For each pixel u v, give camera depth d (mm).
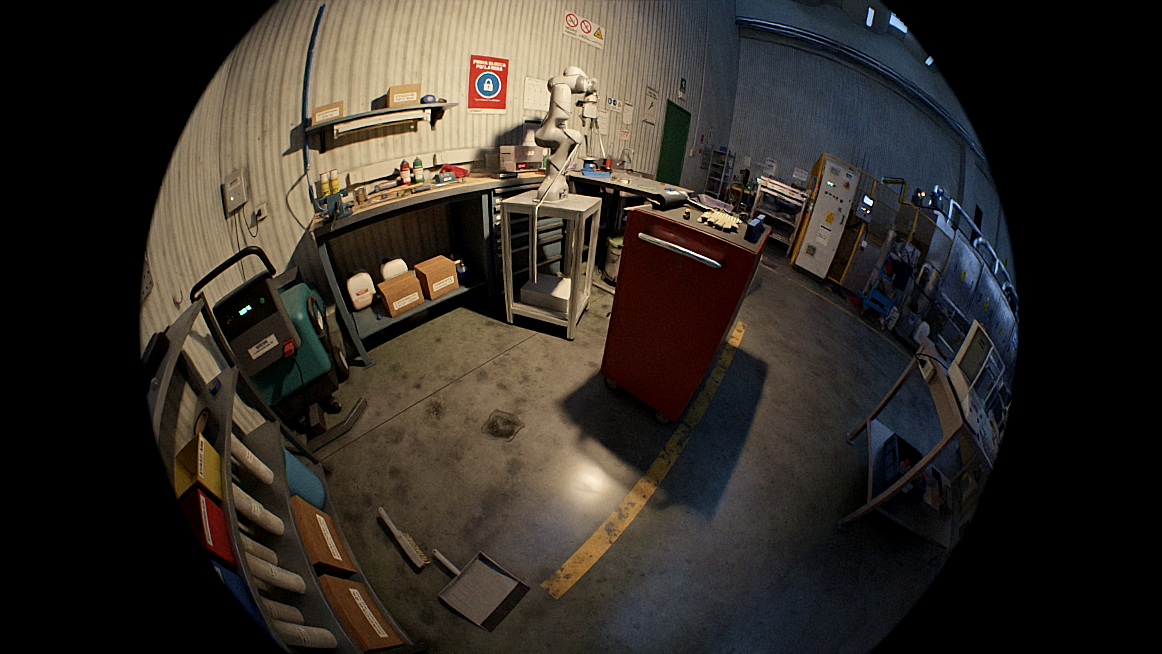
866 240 2488
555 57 1678
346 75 711
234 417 382
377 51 746
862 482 785
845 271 2968
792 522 745
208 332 319
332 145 933
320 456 796
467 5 883
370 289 1428
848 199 2338
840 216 2549
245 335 460
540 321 1815
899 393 1309
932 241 1408
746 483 952
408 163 1296
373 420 1046
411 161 1389
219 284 446
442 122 1425
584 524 835
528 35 1373
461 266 1757
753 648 300
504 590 590
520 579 637
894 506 427
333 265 1265
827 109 3415
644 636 461
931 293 1538
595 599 594
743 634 377
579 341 1684
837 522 659
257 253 401
